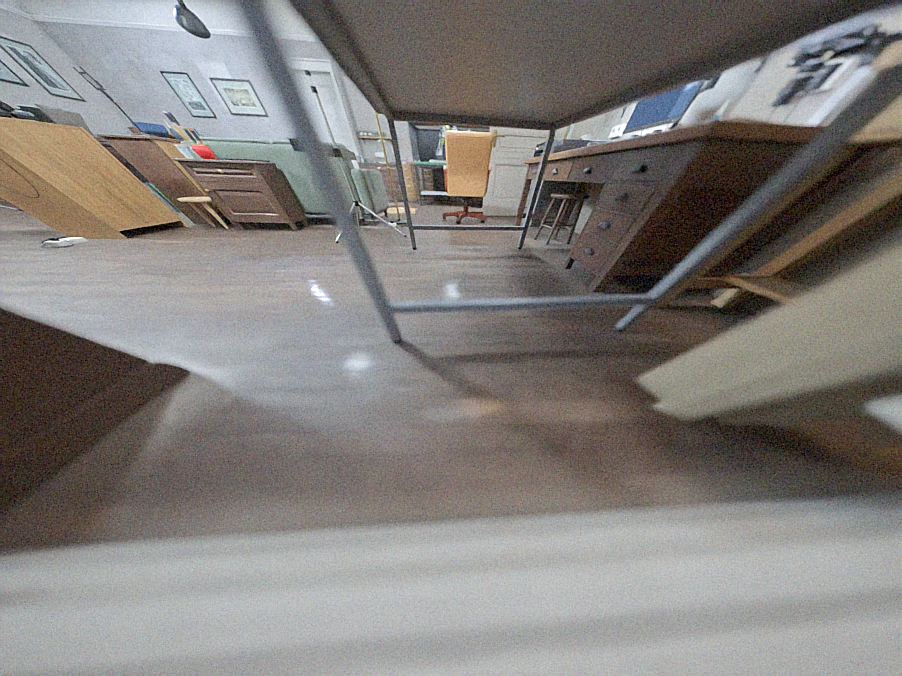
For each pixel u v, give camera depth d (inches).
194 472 16.31
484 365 26.49
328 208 14.40
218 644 4.62
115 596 5.34
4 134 48.01
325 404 21.39
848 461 18.42
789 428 20.79
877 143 20.10
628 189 35.49
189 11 86.83
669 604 5.24
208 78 135.20
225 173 65.07
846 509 12.57
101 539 13.26
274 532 13.75
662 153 29.69
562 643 4.74
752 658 4.66
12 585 8.54
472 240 77.66
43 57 118.29
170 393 21.93
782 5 13.95
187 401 21.21
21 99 111.94
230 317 33.26
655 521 12.12
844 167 27.65
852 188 29.44
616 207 38.14
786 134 23.57
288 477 16.23
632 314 30.28
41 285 39.90
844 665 4.62
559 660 4.57
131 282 42.01
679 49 18.92
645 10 14.77
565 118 40.57
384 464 17.15
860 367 10.39
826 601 5.38
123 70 131.21
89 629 4.72
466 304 24.12
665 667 4.54
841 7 13.48
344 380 23.91
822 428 20.89
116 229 63.59
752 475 17.31
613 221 38.92
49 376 16.00
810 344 11.69
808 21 14.65
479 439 19.01
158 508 14.55
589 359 27.94
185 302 36.50
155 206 72.30
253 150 68.50
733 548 6.29
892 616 5.17
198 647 4.58
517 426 20.11
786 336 12.41
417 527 13.62
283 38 9.33
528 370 26.00
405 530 13.02
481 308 24.96
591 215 45.05
